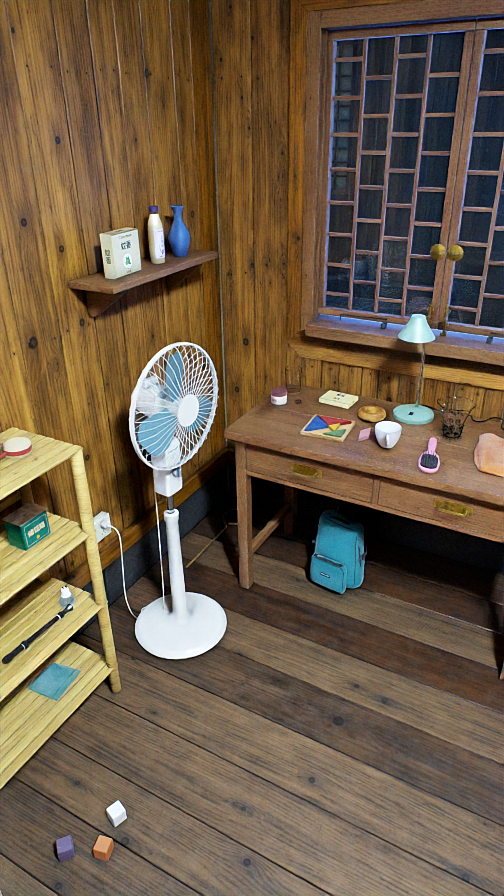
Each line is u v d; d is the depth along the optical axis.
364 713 2.059
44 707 1.958
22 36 1.626
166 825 1.746
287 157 2.355
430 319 2.372
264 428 2.273
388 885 1.601
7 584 1.637
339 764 1.900
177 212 2.190
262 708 2.083
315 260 2.471
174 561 2.246
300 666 2.239
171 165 2.266
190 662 2.264
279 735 1.992
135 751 1.951
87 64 1.831
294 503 2.858
